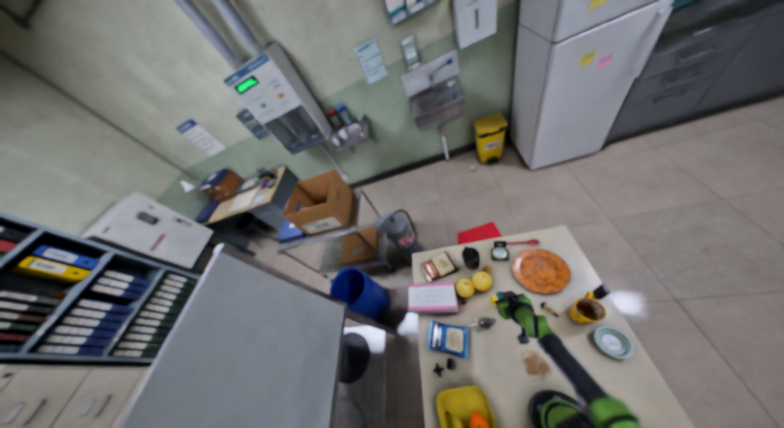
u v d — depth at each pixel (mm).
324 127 2138
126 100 2101
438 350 884
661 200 1496
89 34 1689
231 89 1774
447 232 2046
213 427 485
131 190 2328
